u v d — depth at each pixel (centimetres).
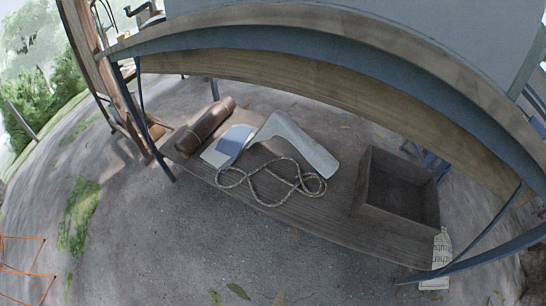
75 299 35.4
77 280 44.0
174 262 66.6
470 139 13.5
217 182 66.6
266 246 74.5
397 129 22.0
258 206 61.6
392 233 51.3
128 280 55.3
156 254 67.8
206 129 77.8
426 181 58.0
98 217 75.3
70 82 269.6
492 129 7.0
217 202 88.7
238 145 77.9
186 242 73.9
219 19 12.7
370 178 66.7
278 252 72.5
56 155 116.3
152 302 50.9
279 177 68.0
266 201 62.9
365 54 12.5
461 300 32.9
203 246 73.4
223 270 66.5
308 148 64.5
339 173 70.1
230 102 89.8
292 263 69.0
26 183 80.7
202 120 77.6
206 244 74.1
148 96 173.6
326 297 57.1
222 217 83.5
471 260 19.7
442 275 29.1
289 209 60.7
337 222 56.7
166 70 38.3
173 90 174.6
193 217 82.8
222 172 70.3
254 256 71.4
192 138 71.8
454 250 55.6
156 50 24.3
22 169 97.7
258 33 16.0
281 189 65.9
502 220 51.8
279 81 27.6
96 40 38.5
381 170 69.2
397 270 59.2
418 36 6.6
